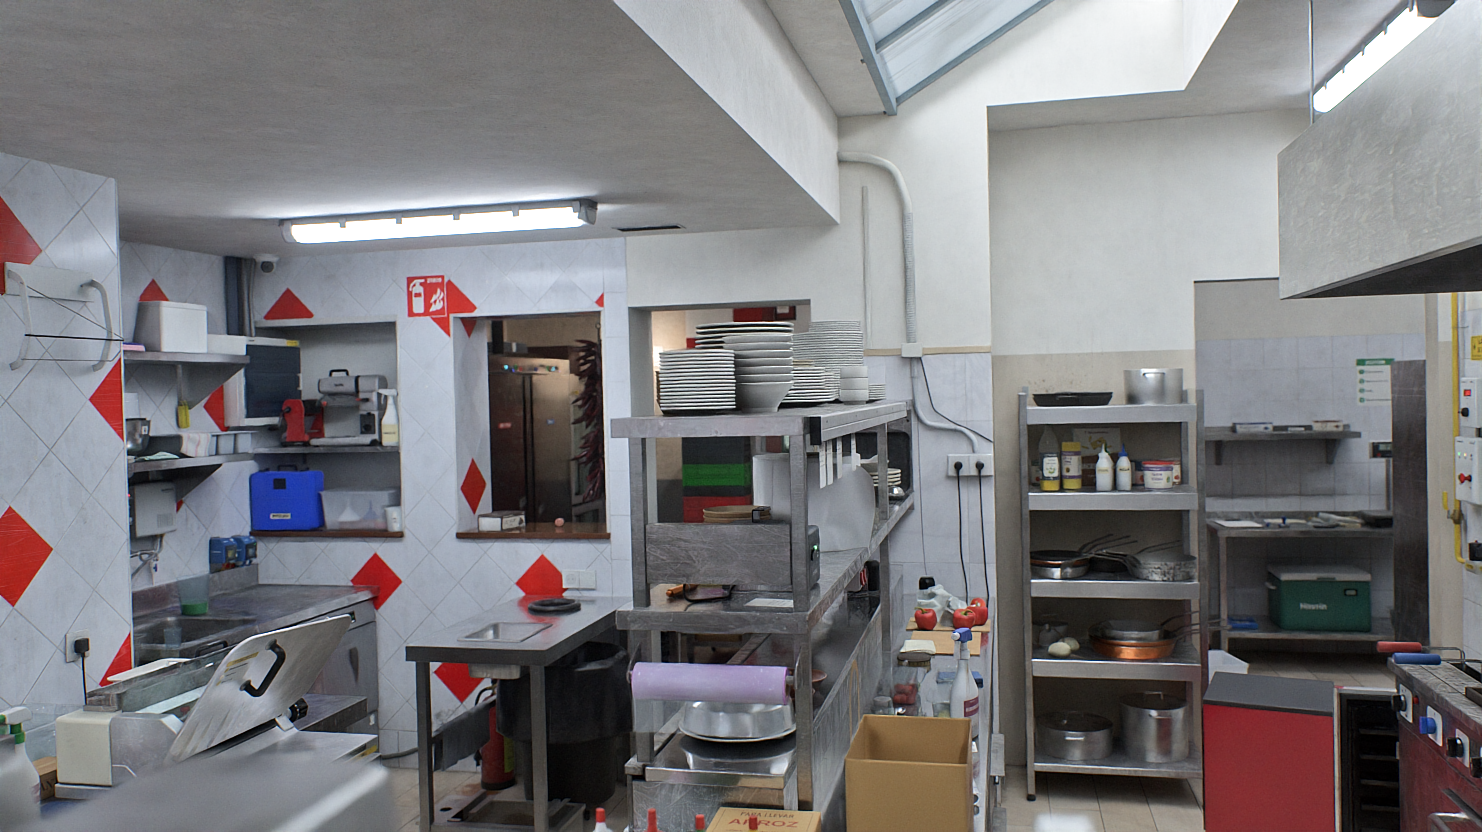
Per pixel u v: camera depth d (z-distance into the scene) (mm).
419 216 4217
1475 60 2031
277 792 562
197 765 607
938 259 4771
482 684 5300
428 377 5326
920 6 3901
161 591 4920
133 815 535
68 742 2589
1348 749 4001
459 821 4249
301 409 5562
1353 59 4054
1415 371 5319
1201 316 7344
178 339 4578
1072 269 5127
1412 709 3299
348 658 5193
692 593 2443
